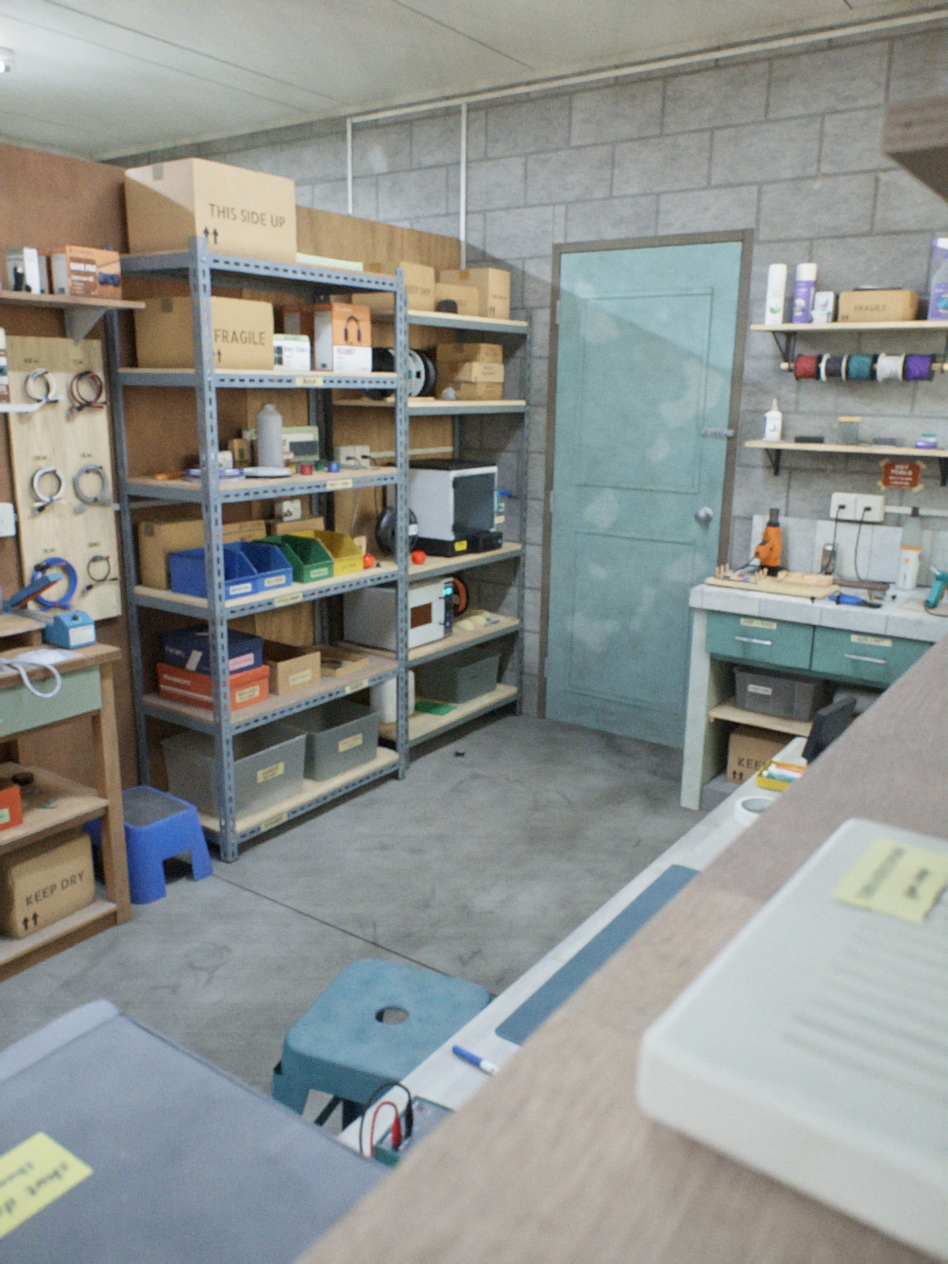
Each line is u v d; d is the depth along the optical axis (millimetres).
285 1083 1617
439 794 3715
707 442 3859
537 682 4548
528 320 4160
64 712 2525
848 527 3604
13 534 2816
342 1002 1724
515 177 4112
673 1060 270
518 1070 305
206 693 3165
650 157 3770
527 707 4608
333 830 3405
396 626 3805
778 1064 264
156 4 3317
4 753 2945
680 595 4052
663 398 3928
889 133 379
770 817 487
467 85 4130
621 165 3842
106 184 2928
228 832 3137
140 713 3279
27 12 3407
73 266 2682
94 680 2582
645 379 3955
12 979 2539
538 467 4320
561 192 4007
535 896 2987
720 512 3885
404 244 4036
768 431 3637
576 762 4048
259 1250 406
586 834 3402
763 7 3265
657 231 3812
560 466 4255
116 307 2795
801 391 3619
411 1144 955
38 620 2670
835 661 3191
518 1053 313
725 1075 262
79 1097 490
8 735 2432
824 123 3401
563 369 4156
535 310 4179
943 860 377
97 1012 556
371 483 3437
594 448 4145
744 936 326
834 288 3485
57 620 2600
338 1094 1582
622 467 4089
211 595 3033
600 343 4037
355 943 2724
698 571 3986
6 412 2789
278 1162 451
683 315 3815
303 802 3408
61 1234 412
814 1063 265
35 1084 499
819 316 3354
